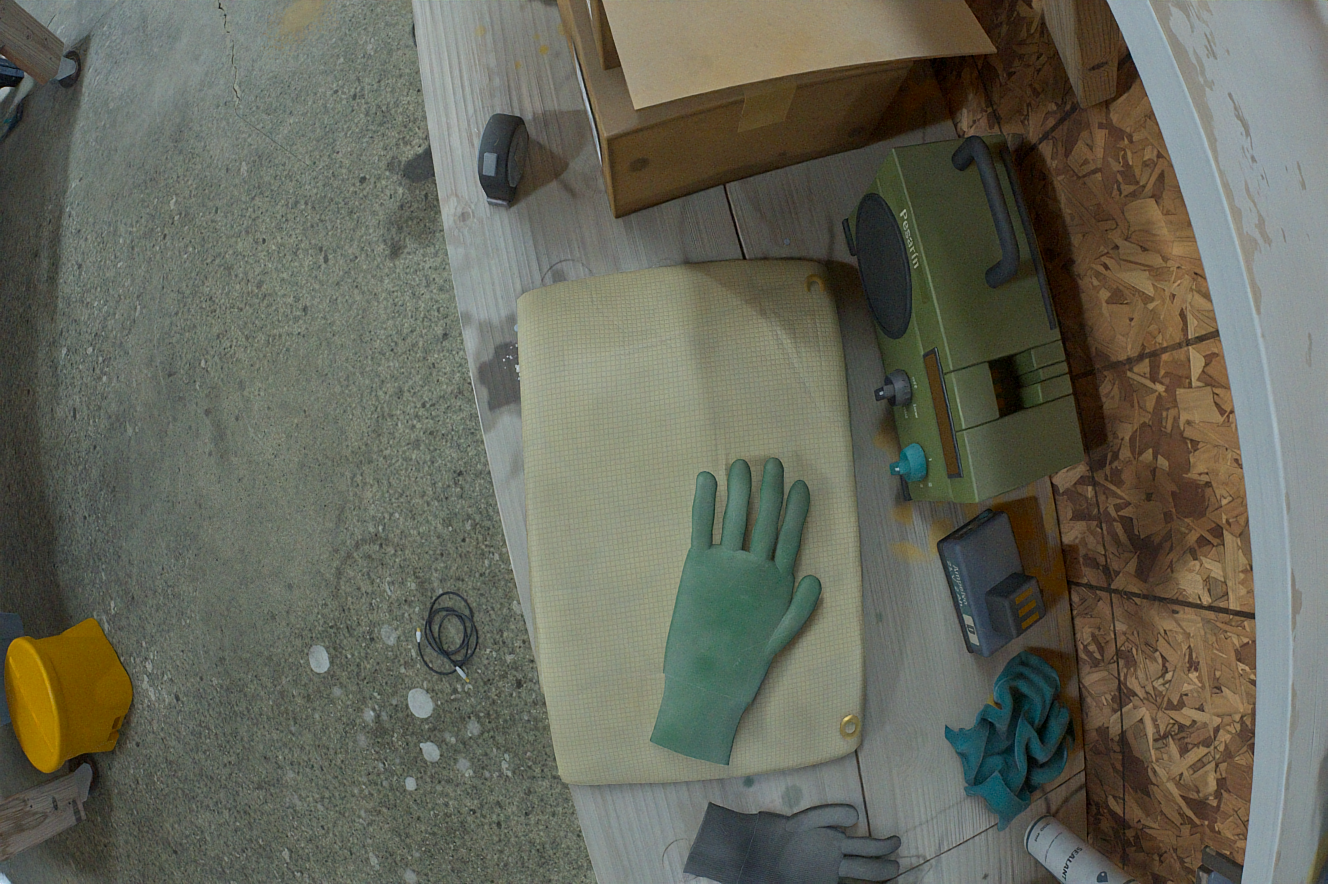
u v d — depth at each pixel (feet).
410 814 5.259
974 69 2.090
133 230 5.508
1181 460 1.499
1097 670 2.117
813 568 2.099
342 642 5.328
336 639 5.329
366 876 5.225
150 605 5.329
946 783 2.228
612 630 2.091
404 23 5.589
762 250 2.315
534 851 5.250
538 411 2.090
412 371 5.432
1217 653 1.387
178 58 5.605
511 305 2.305
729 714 1.992
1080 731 2.233
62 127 5.593
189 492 5.382
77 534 5.356
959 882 2.207
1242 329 0.405
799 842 2.163
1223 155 0.390
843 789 2.229
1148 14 0.405
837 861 2.160
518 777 5.282
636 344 2.102
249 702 5.295
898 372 2.051
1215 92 0.393
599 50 1.662
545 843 5.254
